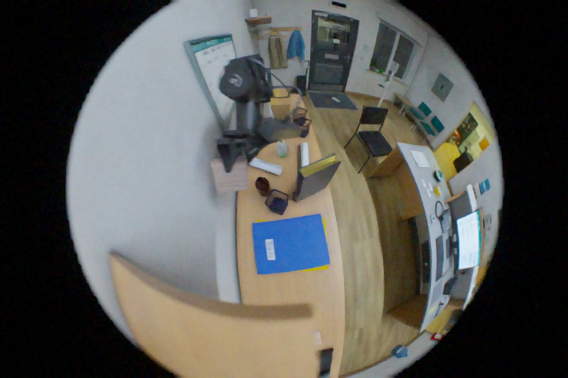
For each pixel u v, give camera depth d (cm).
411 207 113.9
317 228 54.1
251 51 101.8
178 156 25.2
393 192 151.9
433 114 145.8
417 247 110.6
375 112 115.3
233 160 25.8
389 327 67.1
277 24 105.9
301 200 60.9
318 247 50.8
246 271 48.5
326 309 39.4
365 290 104.4
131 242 9.8
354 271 116.6
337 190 157.5
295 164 69.0
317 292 43.5
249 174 67.7
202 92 32.1
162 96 15.9
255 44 124.0
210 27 19.0
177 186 24.8
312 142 75.0
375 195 151.9
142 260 10.9
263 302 42.3
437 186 69.9
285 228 54.8
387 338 55.4
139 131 12.4
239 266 49.4
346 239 132.8
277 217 58.1
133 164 12.1
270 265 48.5
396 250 119.1
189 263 23.7
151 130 15.5
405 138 198.7
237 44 54.4
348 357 53.2
